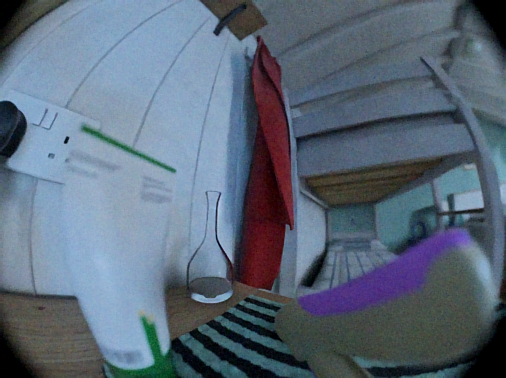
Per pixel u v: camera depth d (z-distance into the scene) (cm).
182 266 19.0
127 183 5.3
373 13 33.2
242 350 6.5
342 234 177.1
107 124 12.3
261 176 30.4
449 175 85.0
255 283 25.4
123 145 5.1
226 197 29.7
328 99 115.9
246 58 46.5
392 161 29.4
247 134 39.6
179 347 5.9
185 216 21.2
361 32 51.1
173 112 20.9
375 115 33.8
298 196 46.2
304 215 81.9
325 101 118.1
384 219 146.8
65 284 5.6
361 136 39.4
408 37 38.6
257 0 39.9
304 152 48.1
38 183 5.2
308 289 36.2
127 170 5.4
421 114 23.7
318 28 55.0
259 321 10.3
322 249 149.8
